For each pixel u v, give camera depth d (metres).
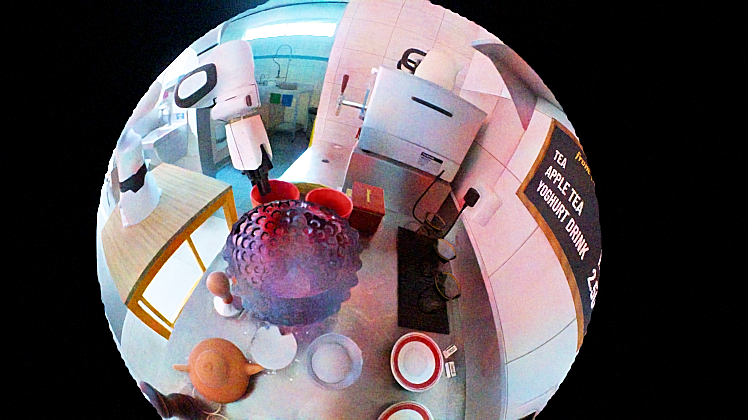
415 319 0.373
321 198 0.453
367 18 0.454
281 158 2.534
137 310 0.233
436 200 0.562
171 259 1.141
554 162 0.191
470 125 0.386
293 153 2.719
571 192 0.152
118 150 0.133
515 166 0.328
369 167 0.530
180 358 0.205
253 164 0.331
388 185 0.559
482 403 0.219
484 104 0.458
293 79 2.705
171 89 0.617
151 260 0.279
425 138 0.444
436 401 0.263
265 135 0.323
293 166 0.668
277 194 0.441
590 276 0.092
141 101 0.101
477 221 0.415
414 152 0.478
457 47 0.471
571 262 0.149
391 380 0.283
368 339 0.328
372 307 0.374
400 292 0.409
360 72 0.692
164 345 0.741
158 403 0.063
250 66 0.227
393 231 0.551
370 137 0.472
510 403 0.166
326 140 0.975
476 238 0.452
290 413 0.214
